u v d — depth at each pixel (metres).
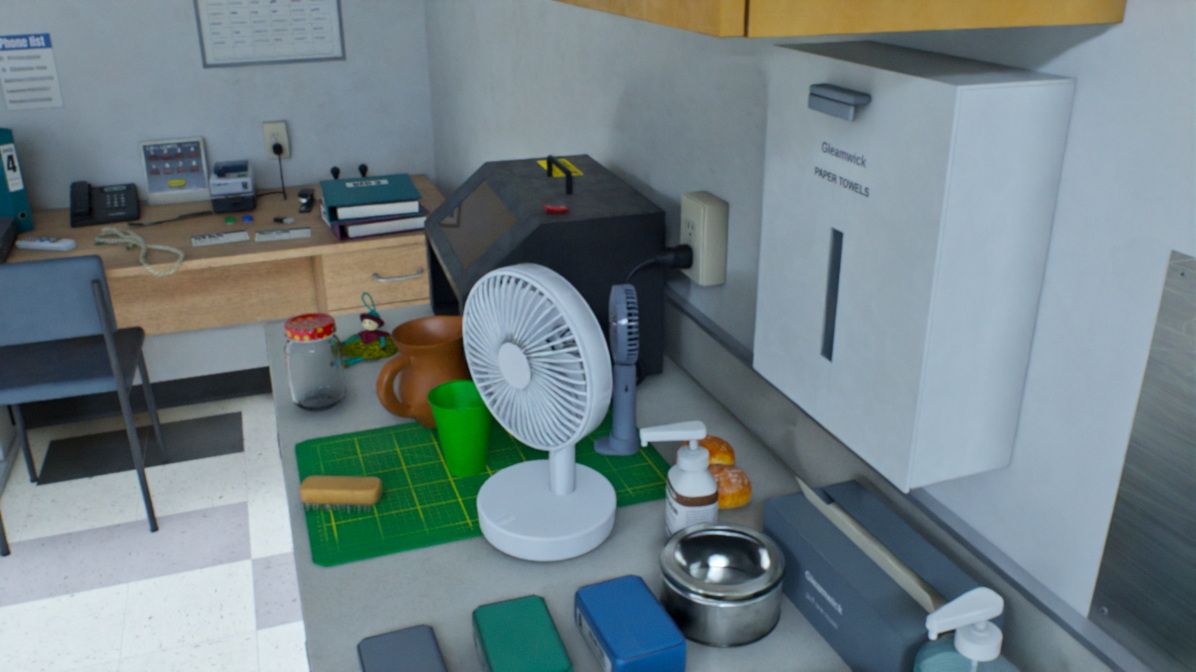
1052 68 0.782
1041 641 0.858
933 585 0.899
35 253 2.639
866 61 0.851
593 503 1.120
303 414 1.408
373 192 2.800
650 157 1.595
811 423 1.188
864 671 0.897
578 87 1.882
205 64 3.063
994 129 0.749
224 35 3.055
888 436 0.871
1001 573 0.894
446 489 1.213
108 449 3.144
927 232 0.781
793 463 1.244
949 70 0.799
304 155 3.274
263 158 3.232
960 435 0.857
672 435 1.055
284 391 1.478
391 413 1.313
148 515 2.692
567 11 1.880
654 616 0.929
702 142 1.406
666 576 0.961
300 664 2.223
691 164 1.452
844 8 0.630
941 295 0.791
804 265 0.967
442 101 3.155
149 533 2.706
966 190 0.761
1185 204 0.685
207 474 2.998
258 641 2.295
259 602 2.428
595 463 1.269
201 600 2.436
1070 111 0.769
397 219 2.772
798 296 0.986
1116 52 0.721
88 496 2.883
